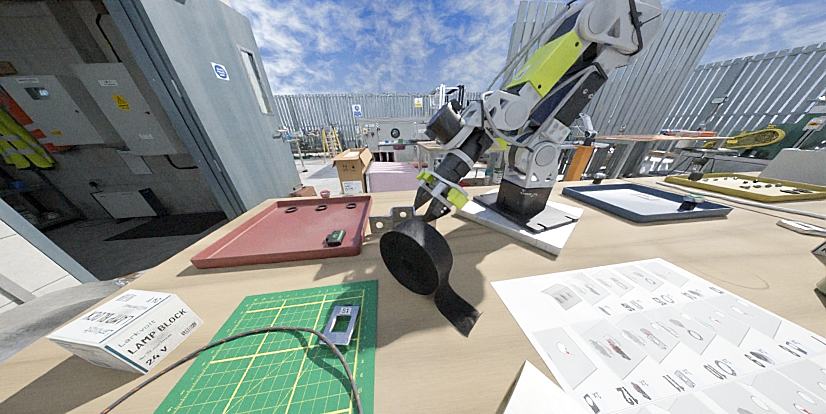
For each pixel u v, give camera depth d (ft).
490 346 0.554
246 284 0.799
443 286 0.710
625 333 0.576
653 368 0.491
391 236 0.680
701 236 1.047
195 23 3.956
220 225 6.465
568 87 0.933
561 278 0.788
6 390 0.469
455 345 0.559
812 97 9.167
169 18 3.523
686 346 0.536
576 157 6.770
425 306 0.683
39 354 0.551
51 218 6.586
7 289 1.946
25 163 5.693
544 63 0.816
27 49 4.863
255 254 0.885
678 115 13.700
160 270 0.892
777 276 0.766
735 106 11.378
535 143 1.008
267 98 5.947
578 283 0.761
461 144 1.022
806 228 1.037
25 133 5.591
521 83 0.903
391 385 0.475
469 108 1.070
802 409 0.409
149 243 5.508
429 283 0.637
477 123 0.896
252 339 0.578
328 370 0.500
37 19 4.629
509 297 0.708
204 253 0.931
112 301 0.542
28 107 4.963
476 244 1.029
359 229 1.187
